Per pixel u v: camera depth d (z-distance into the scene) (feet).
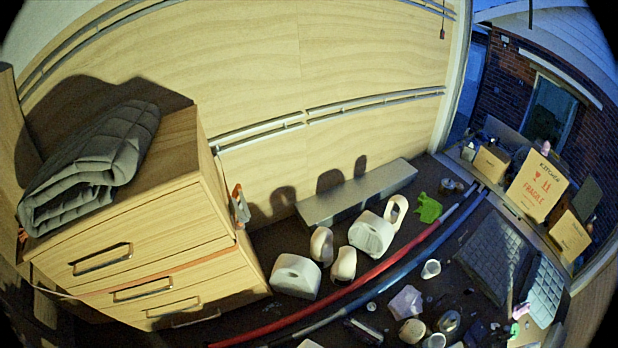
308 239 3.701
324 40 2.337
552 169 2.310
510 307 1.870
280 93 2.552
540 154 2.618
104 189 0.876
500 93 7.192
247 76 2.215
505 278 2.299
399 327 2.309
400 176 4.346
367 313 2.572
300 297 2.803
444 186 4.065
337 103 3.036
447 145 10.802
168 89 1.833
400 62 3.104
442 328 1.936
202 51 1.784
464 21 2.853
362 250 3.351
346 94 3.036
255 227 3.871
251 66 2.162
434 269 2.789
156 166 1.141
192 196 1.178
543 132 11.481
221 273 1.807
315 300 2.820
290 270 2.418
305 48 2.308
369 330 1.985
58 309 1.251
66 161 0.647
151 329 1.958
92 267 0.868
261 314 2.660
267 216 3.843
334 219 3.795
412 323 2.085
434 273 2.736
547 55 3.324
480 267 2.645
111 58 1.238
